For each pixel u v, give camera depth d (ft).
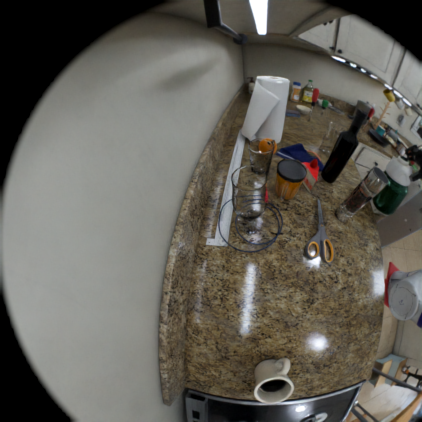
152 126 0.481
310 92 2.049
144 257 0.628
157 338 0.669
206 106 0.985
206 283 1.117
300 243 1.190
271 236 1.223
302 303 1.026
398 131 1.937
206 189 1.298
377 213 4.103
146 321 0.598
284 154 1.561
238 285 1.103
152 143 0.532
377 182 0.647
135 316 0.517
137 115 0.353
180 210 0.964
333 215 1.266
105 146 0.271
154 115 0.456
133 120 0.347
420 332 1.463
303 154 1.559
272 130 1.436
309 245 1.144
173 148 0.731
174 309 0.829
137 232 0.566
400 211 2.726
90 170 0.244
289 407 0.671
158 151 0.601
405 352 1.717
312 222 1.250
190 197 0.999
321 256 1.128
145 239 0.631
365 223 1.222
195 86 0.672
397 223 2.952
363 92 1.541
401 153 1.761
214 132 1.302
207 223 1.293
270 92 0.941
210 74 0.783
